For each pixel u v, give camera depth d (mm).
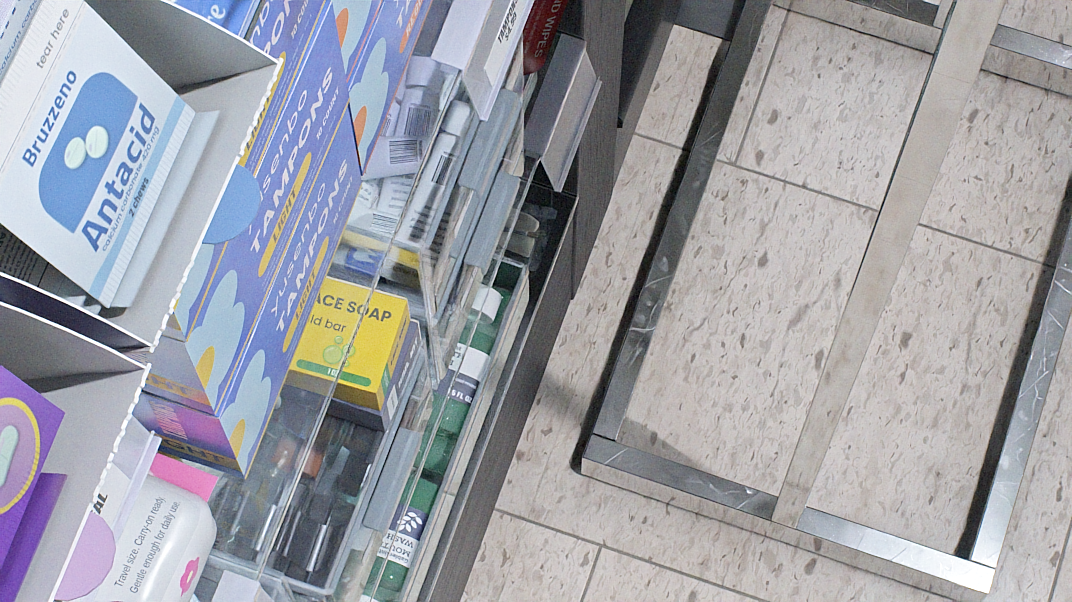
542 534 1684
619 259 1754
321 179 891
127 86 574
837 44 1811
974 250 1754
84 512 553
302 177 857
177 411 861
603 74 1480
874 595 1669
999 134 1785
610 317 1739
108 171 572
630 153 1782
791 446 1705
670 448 1705
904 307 1740
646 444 1706
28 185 552
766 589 1670
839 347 1287
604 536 1684
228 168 580
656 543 1682
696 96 1797
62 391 594
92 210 569
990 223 1761
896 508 1689
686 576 1674
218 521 1208
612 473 1666
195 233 576
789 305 1741
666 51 1810
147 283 582
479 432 1527
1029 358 1680
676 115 1792
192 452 913
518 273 1564
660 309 1692
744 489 1648
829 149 1782
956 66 954
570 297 1731
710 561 1677
